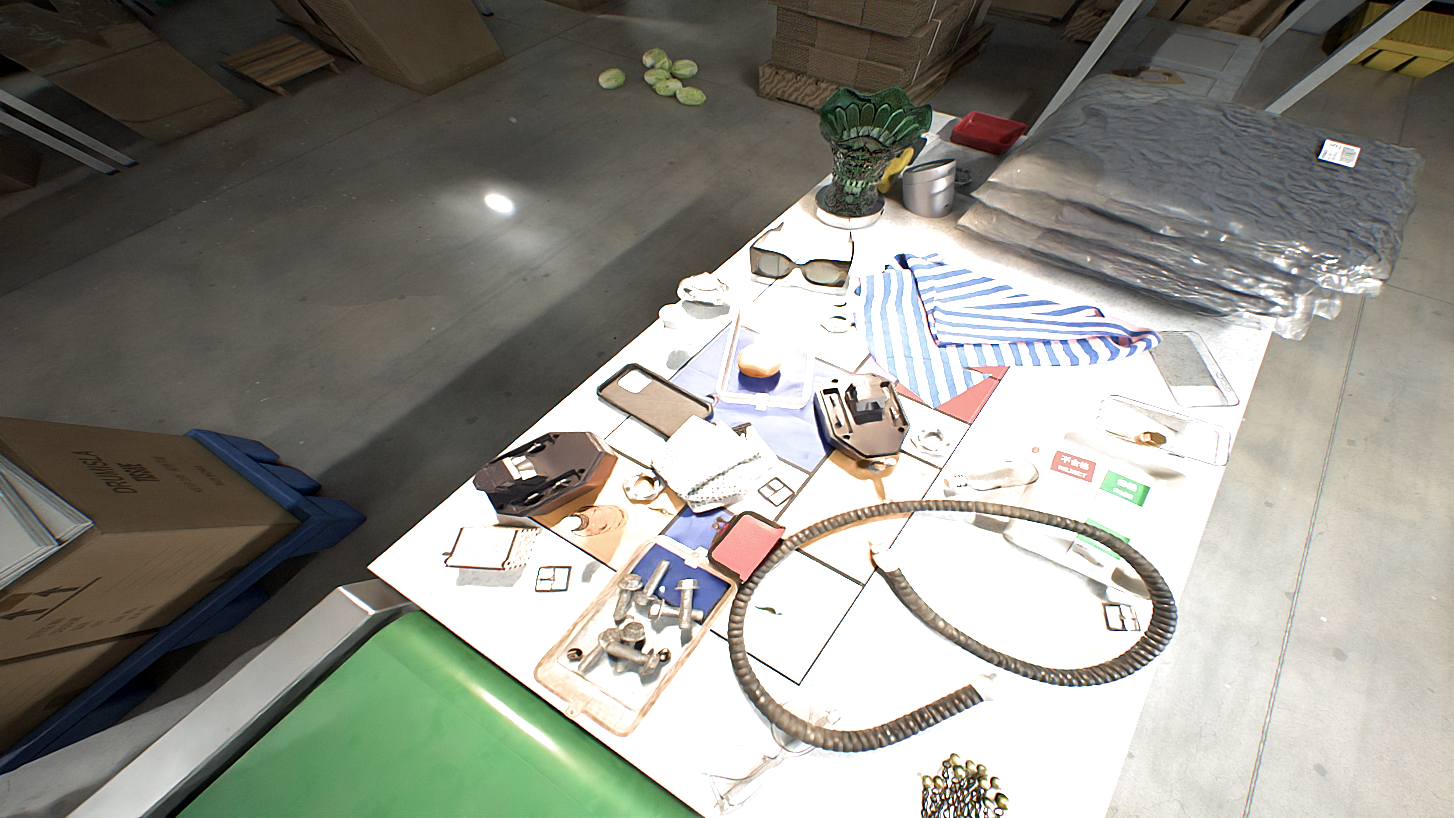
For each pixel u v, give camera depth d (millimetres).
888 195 651
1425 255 1485
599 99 1954
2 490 653
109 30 1539
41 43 1463
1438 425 1186
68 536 645
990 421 475
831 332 530
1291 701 895
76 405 1230
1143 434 443
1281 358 1290
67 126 1566
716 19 2310
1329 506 1083
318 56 1989
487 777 332
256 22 2313
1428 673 917
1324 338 1324
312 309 1391
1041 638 377
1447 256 1482
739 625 367
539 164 1736
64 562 641
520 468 378
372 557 1035
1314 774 840
